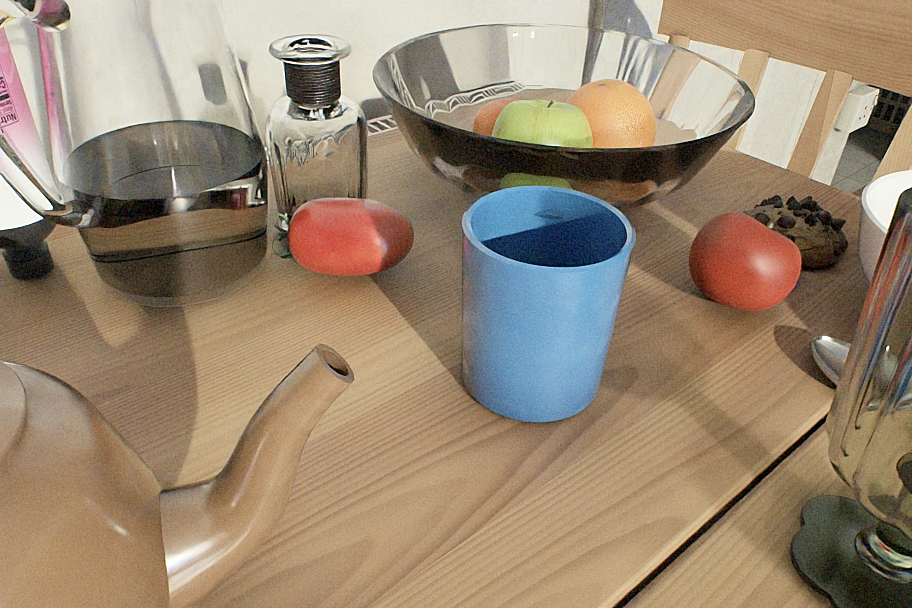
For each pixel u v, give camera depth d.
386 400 0.377
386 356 0.406
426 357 0.406
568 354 0.339
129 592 0.208
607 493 0.332
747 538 0.315
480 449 0.351
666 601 0.289
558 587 0.292
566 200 0.372
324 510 0.318
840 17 0.713
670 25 0.824
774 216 0.515
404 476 0.336
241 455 0.231
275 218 0.528
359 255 0.436
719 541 0.313
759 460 0.353
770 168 0.635
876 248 0.417
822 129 0.753
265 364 0.396
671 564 0.304
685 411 0.379
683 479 0.341
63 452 0.200
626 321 0.442
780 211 0.516
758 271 0.415
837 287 0.482
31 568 0.180
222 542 0.235
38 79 0.573
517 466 0.343
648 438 0.362
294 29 0.696
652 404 0.382
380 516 0.317
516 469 0.342
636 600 0.289
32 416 0.204
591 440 0.359
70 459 0.200
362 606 0.282
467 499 0.326
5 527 0.179
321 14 0.707
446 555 0.302
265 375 0.389
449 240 0.512
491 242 0.378
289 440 0.226
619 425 0.369
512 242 0.386
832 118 0.744
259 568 0.294
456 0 0.806
